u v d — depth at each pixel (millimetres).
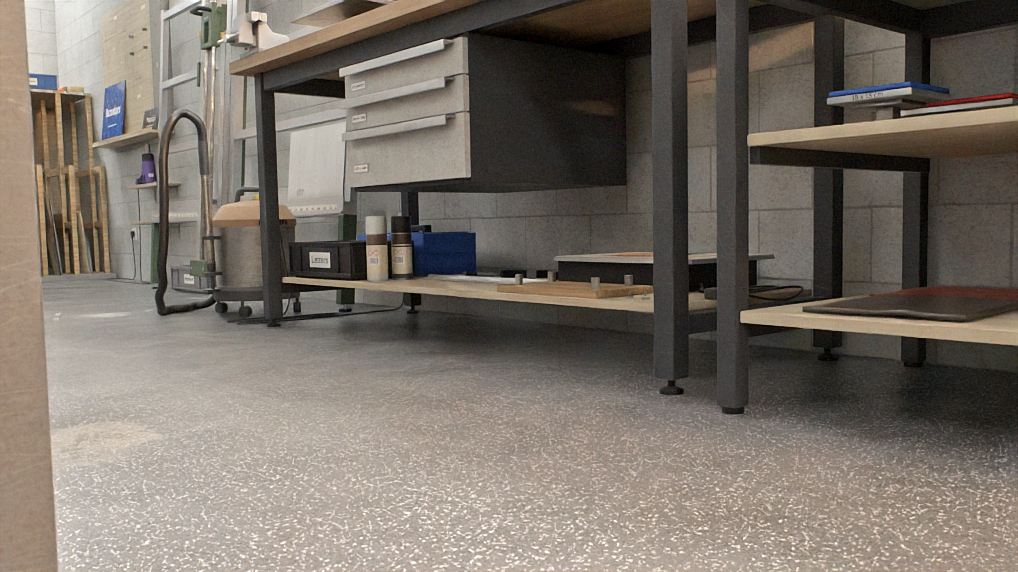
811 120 2203
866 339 2130
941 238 1981
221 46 4387
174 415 1619
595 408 1608
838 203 2068
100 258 6787
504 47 2219
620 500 1073
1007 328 1216
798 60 2220
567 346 2424
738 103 1492
